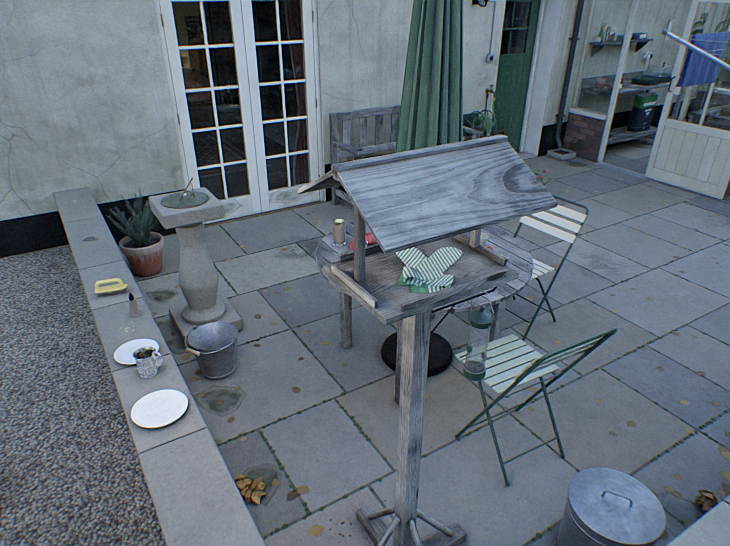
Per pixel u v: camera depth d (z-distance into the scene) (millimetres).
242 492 2429
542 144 7075
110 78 4167
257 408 2950
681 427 2844
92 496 2336
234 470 2580
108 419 2738
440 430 2814
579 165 6791
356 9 4975
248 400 3006
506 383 2439
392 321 1290
